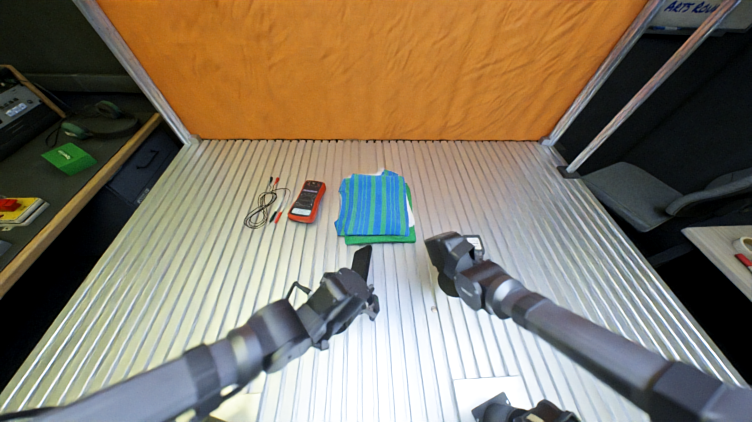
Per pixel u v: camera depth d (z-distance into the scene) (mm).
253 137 898
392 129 904
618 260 650
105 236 1321
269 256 622
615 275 619
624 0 621
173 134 1444
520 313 252
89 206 1110
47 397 426
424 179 811
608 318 550
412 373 468
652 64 1283
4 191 867
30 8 945
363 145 912
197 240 628
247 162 824
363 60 701
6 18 965
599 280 615
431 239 403
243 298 547
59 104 1256
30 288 1275
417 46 683
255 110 811
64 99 1237
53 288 1354
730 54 1266
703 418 139
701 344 524
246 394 427
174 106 784
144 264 587
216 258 599
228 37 638
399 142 934
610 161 1886
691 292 1462
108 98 1247
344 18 621
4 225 771
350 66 717
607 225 721
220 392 196
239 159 832
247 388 443
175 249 611
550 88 802
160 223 656
